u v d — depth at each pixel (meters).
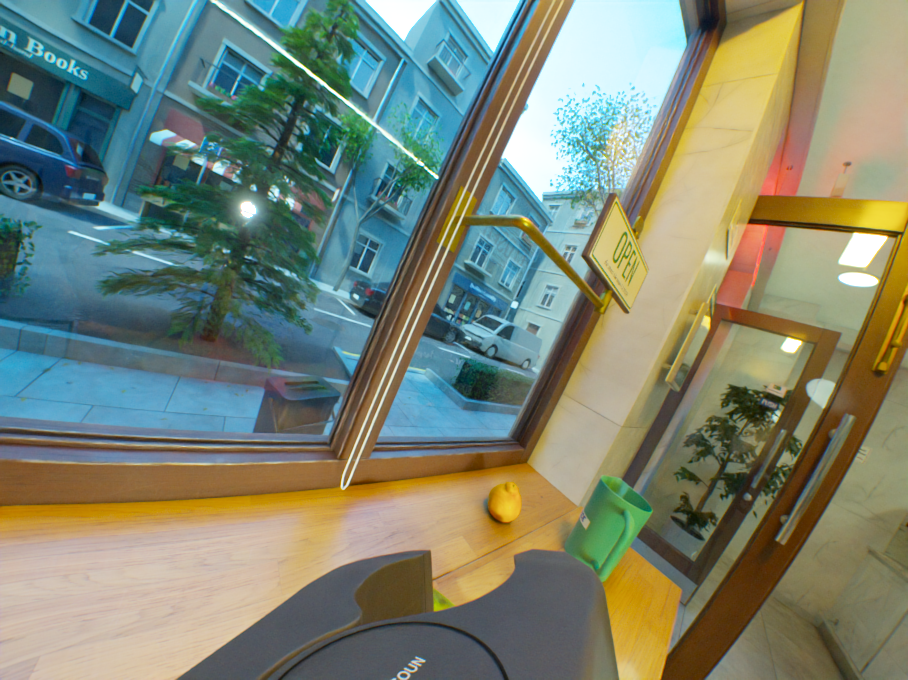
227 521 0.298
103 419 1.108
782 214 0.870
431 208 0.389
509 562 0.434
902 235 0.639
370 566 0.083
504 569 0.416
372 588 0.075
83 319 1.542
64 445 0.226
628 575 0.520
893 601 1.412
